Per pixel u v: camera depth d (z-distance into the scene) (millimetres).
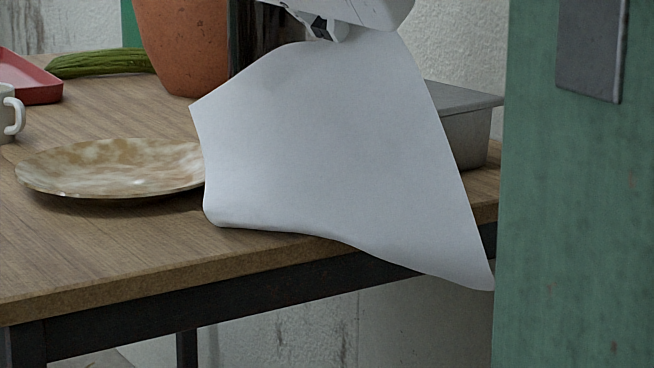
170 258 882
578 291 478
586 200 466
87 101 1424
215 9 1374
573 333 485
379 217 911
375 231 911
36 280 835
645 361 445
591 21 445
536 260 503
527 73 492
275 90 991
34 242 915
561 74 466
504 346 534
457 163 1109
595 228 463
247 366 1924
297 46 971
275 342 1823
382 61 949
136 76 1581
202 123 1018
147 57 1581
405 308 1492
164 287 868
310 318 1714
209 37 1390
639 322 446
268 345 1846
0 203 1014
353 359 1624
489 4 1263
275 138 977
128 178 1072
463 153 1111
